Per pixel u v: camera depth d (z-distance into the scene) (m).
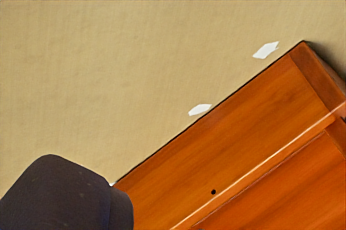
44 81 0.349
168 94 0.388
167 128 0.407
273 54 0.396
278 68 0.396
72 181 0.087
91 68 0.354
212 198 0.390
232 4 0.358
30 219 0.083
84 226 0.083
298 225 0.447
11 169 0.384
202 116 0.411
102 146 0.398
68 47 0.339
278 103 0.390
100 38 0.343
